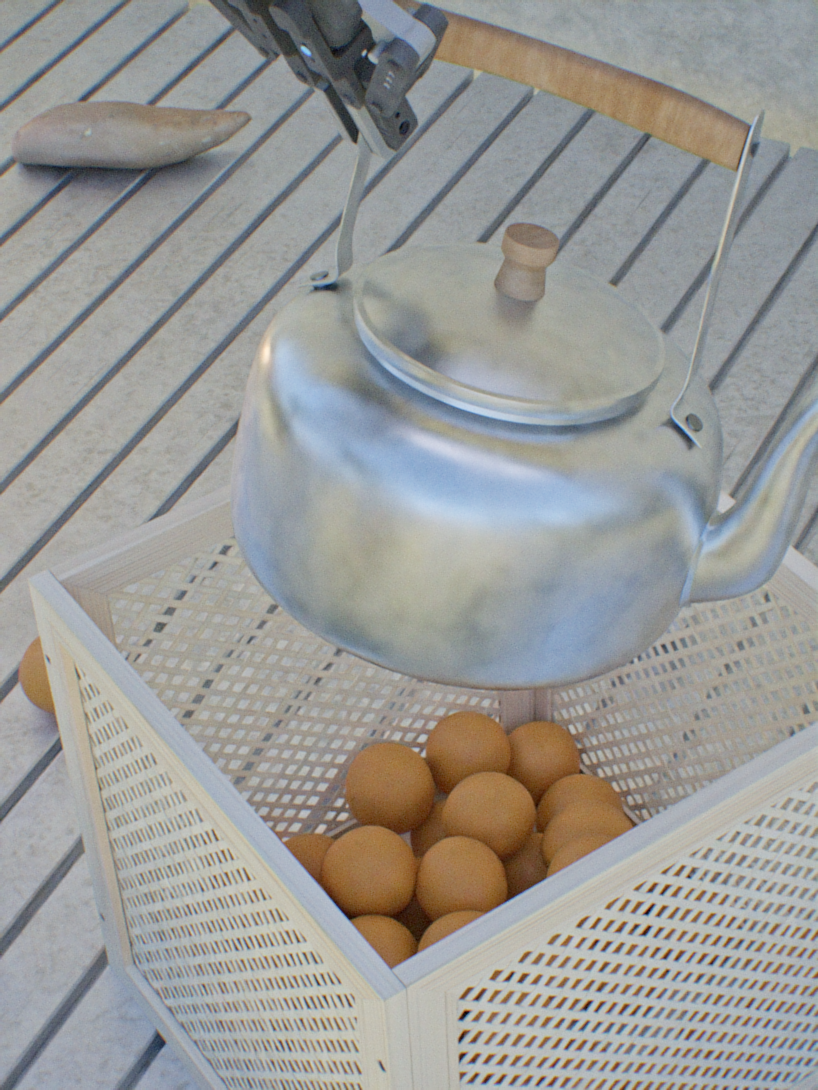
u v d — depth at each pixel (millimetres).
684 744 1235
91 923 1309
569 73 859
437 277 917
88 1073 1234
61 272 1776
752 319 1702
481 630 888
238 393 1658
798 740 989
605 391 888
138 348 1715
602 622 903
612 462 879
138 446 1619
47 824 1365
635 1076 1075
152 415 1645
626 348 909
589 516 871
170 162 1867
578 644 904
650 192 1826
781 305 1710
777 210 1801
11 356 1701
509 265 904
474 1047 972
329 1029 999
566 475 869
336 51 849
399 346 886
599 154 1868
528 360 883
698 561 926
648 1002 1041
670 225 1791
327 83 888
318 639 1221
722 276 1740
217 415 1641
